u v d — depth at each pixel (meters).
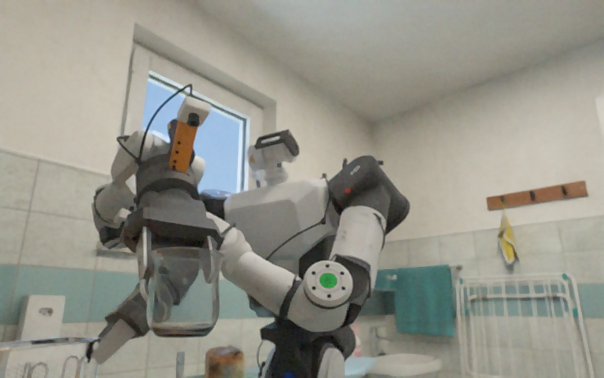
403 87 2.335
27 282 1.029
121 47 1.375
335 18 1.777
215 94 1.785
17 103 1.094
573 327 1.666
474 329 2.041
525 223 1.980
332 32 1.868
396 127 2.633
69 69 1.222
